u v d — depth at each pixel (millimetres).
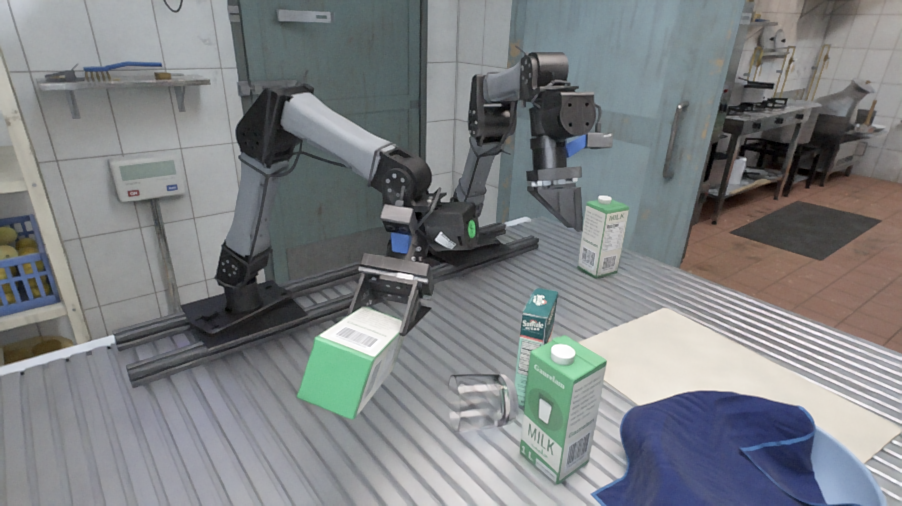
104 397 860
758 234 3864
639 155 1979
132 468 716
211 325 955
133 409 836
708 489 640
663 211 1950
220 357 941
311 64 2309
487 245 1335
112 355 962
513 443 774
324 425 798
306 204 2526
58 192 1915
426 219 747
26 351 2030
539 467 728
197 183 2189
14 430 776
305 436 781
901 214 4375
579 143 850
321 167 2507
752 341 1044
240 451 747
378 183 757
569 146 852
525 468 733
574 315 1113
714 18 1661
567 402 651
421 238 763
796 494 688
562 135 787
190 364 910
